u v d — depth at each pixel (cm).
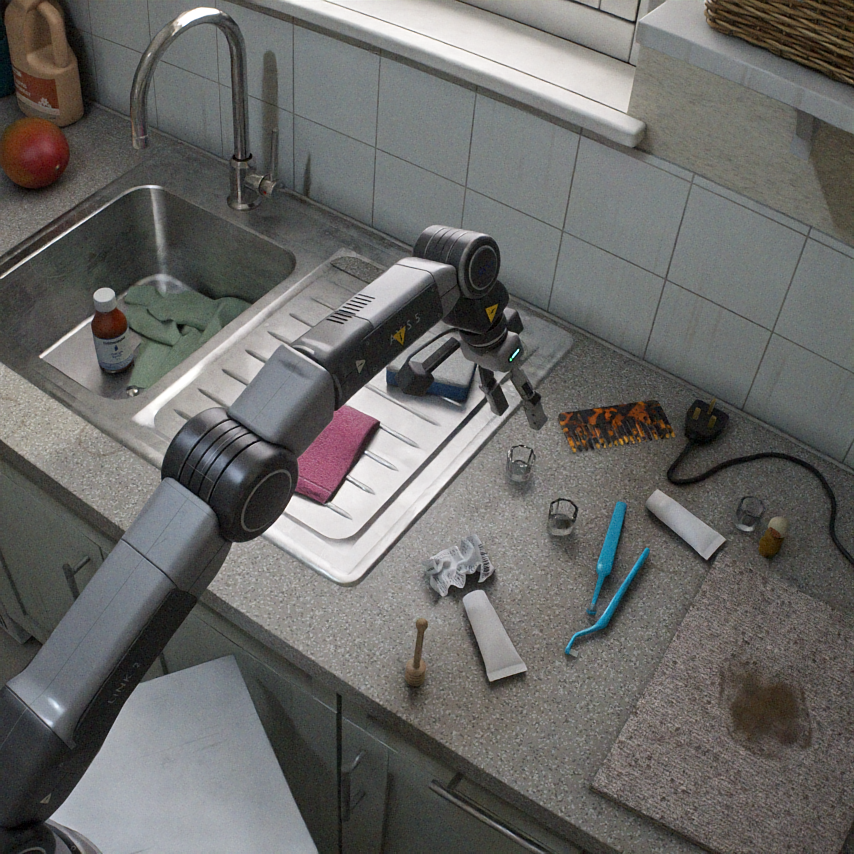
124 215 163.5
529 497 126.8
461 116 136.5
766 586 119.0
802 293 122.7
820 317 123.1
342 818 136.9
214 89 160.3
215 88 160.0
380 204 155.3
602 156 127.8
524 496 126.9
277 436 80.1
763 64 82.8
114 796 114.9
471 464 129.6
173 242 168.7
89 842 94.4
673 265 131.6
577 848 112.6
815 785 102.4
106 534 136.5
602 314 143.6
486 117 134.3
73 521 139.9
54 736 73.7
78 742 75.7
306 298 148.0
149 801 115.0
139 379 158.0
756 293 126.7
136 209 164.7
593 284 141.3
